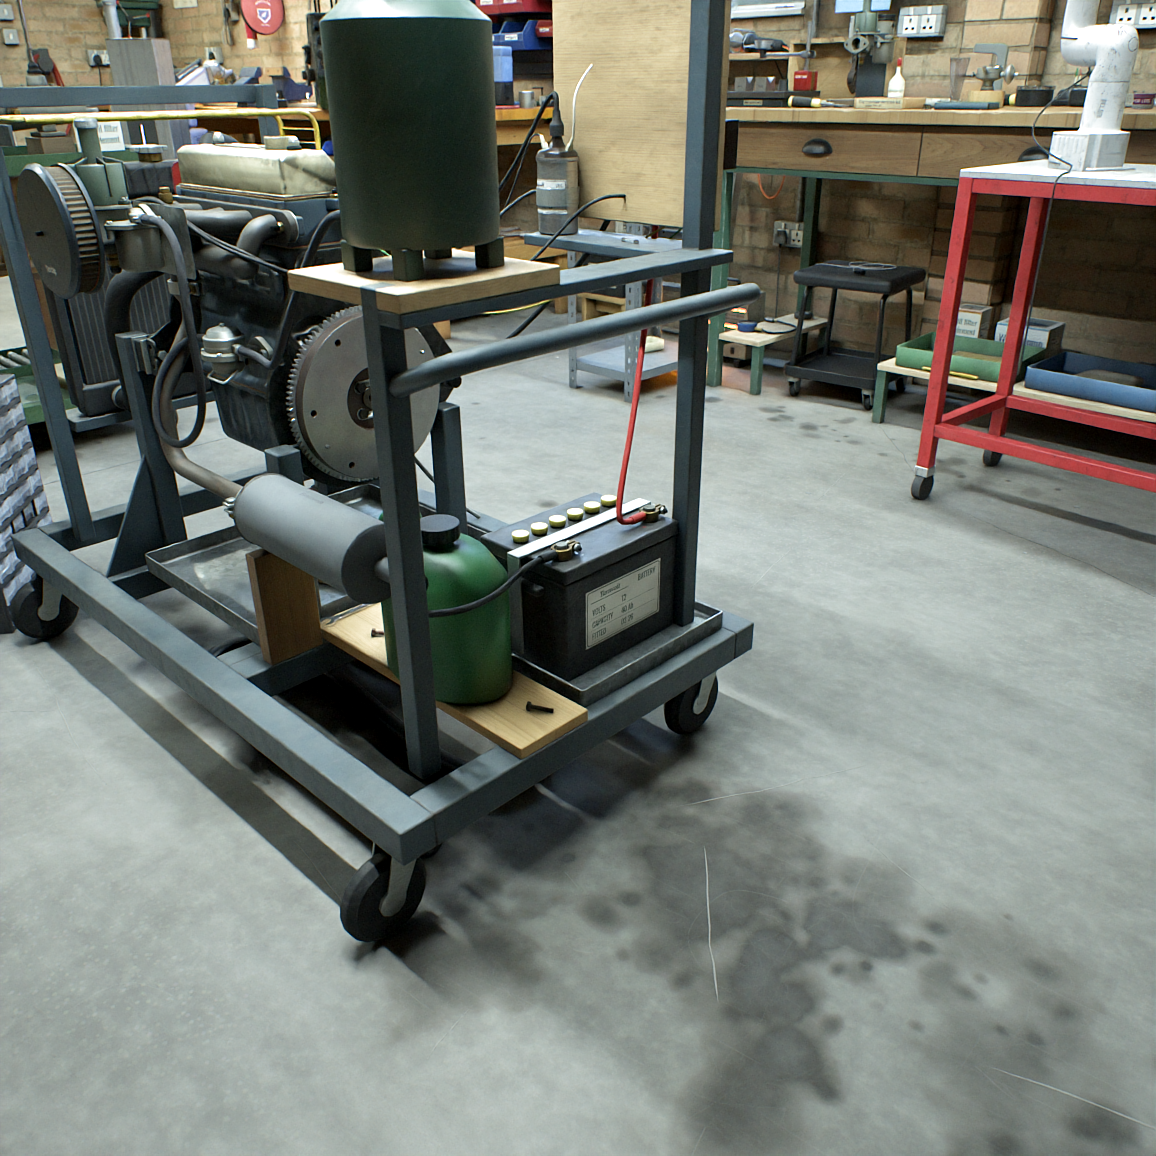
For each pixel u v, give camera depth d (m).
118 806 1.527
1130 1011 1.176
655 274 1.218
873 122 2.825
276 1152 1.030
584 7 1.358
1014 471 2.783
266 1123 1.059
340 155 1.000
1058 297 3.245
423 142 0.964
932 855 1.414
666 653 1.495
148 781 1.581
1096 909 1.320
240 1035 1.157
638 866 1.400
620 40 1.335
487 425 3.198
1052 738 1.661
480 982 1.222
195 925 1.309
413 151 0.966
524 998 1.200
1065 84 3.035
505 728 1.318
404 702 1.218
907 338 3.383
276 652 1.497
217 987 1.219
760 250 3.962
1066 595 2.117
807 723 1.706
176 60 6.555
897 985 1.212
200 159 1.528
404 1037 1.153
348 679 1.776
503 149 4.758
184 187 1.586
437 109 0.956
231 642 1.899
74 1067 1.122
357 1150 1.032
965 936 1.281
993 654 1.904
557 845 1.440
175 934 1.296
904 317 3.632
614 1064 1.119
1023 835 1.450
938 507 2.556
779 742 1.658
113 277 1.633
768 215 3.886
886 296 3.163
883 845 1.434
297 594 1.492
